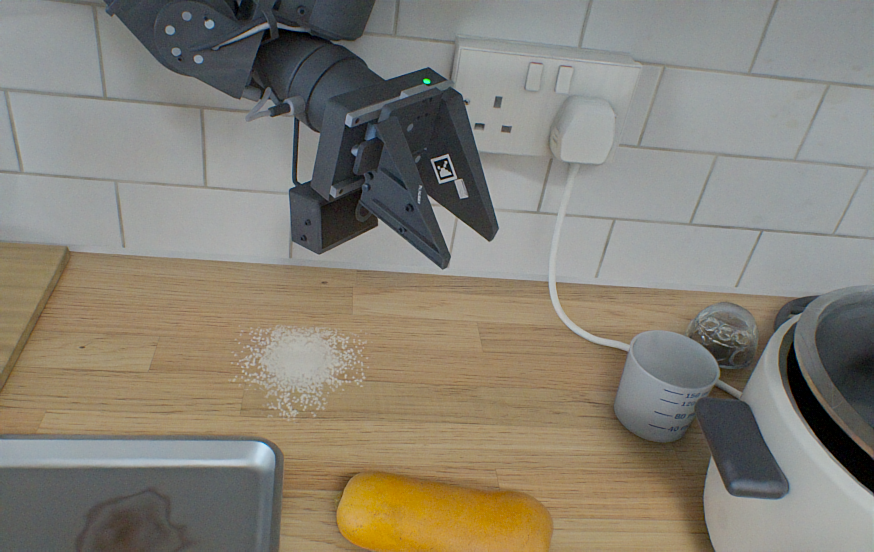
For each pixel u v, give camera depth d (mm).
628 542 501
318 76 502
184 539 457
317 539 471
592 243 724
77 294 632
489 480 528
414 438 551
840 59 632
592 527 507
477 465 538
